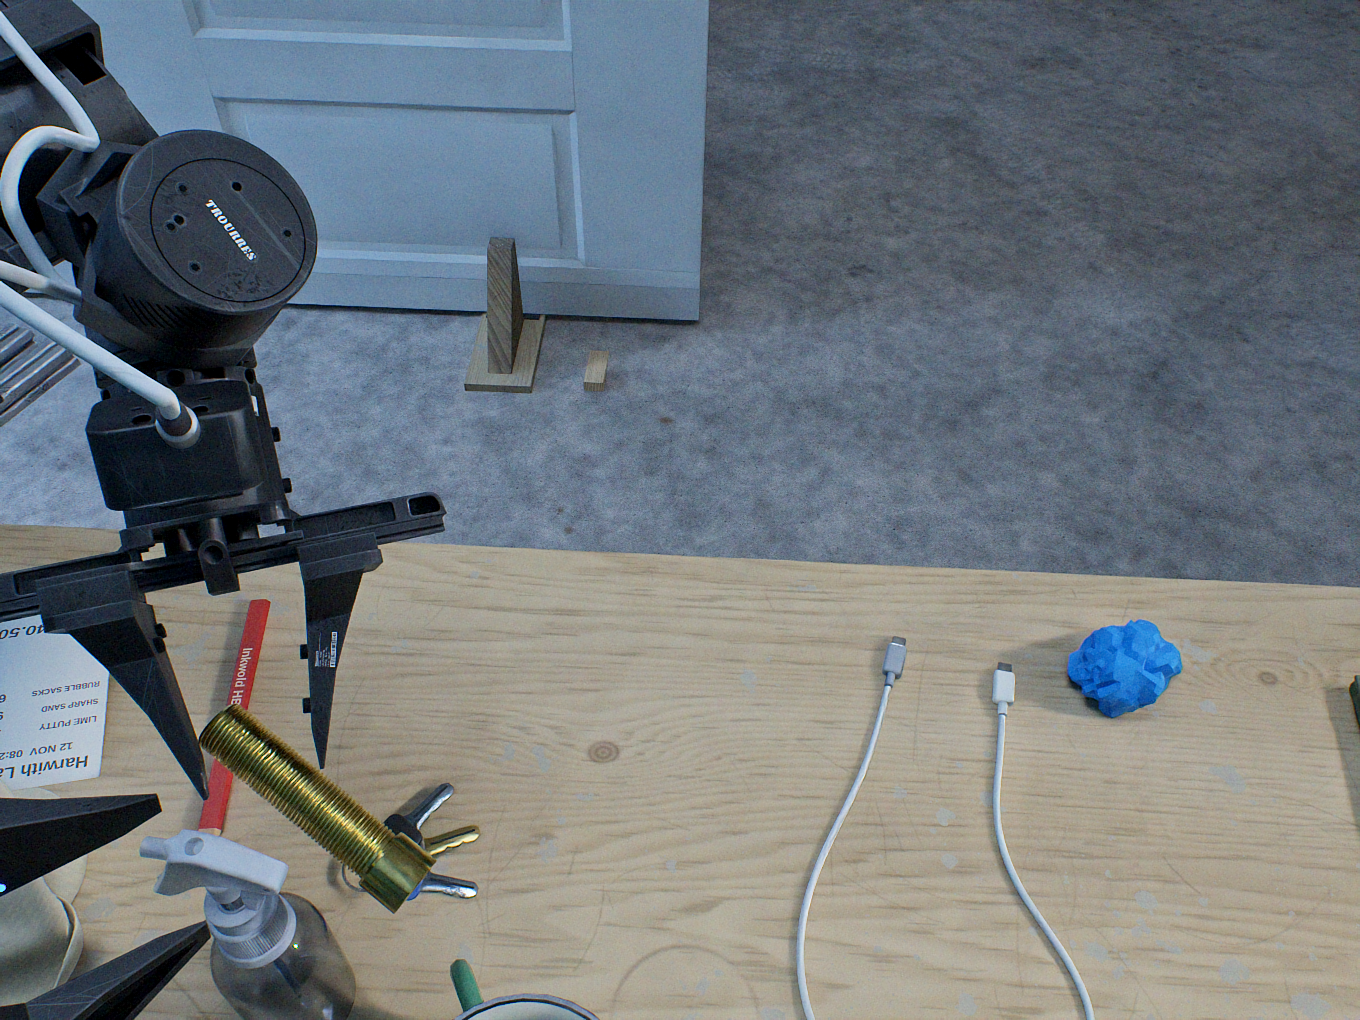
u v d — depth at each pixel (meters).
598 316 2.134
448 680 0.636
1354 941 0.543
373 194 1.929
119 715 0.618
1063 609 0.676
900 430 1.934
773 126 2.619
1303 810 0.589
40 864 0.410
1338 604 0.681
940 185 2.458
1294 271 2.261
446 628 0.660
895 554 1.746
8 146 0.376
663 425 1.934
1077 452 1.904
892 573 0.693
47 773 0.592
